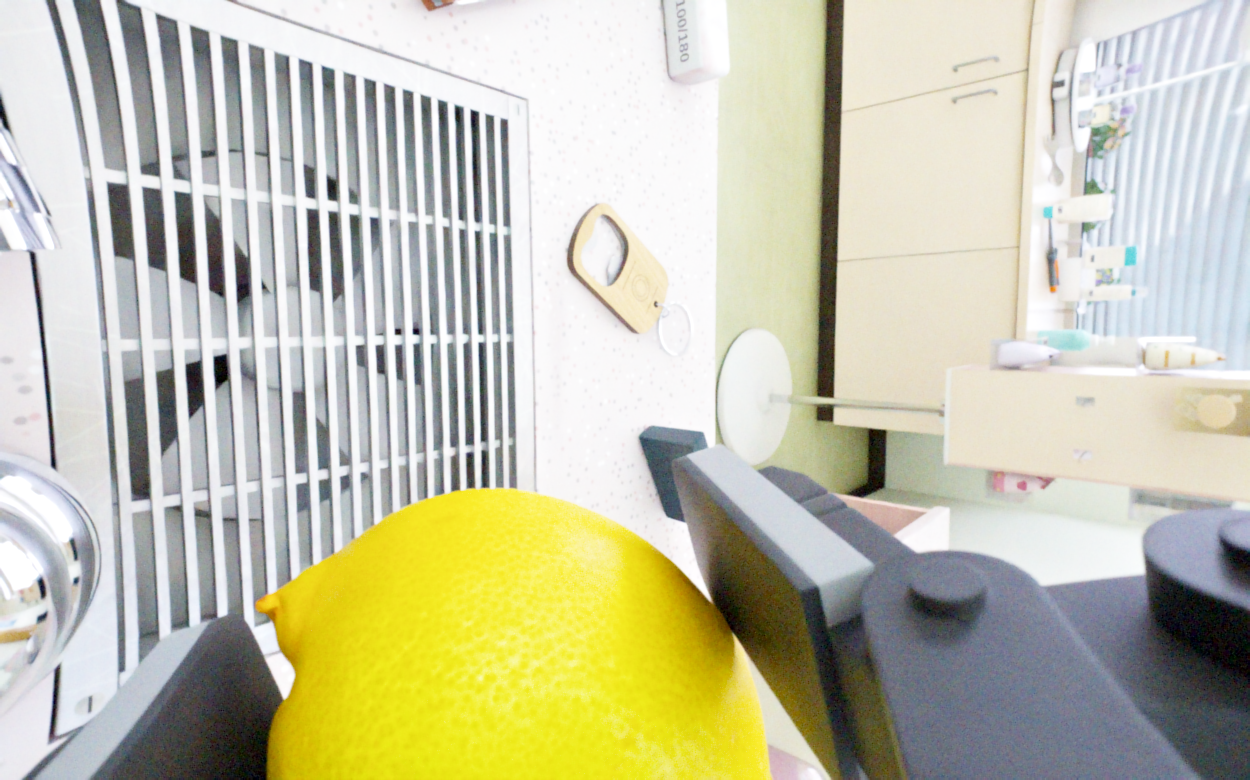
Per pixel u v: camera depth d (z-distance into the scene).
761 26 1.813
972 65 1.803
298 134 0.210
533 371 0.288
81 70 0.172
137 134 0.234
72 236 0.170
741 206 1.786
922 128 1.896
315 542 0.220
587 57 0.302
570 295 0.301
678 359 0.366
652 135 0.339
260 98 0.263
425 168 0.319
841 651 0.053
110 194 0.272
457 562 0.068
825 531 0.060
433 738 0.059
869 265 2.019
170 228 0.185
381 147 0.231
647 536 0.353
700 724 0.068
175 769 0.062
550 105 0.287
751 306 1.854
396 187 0.238
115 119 0.230
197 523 0.253
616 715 0.063
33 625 0.140
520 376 0.281
